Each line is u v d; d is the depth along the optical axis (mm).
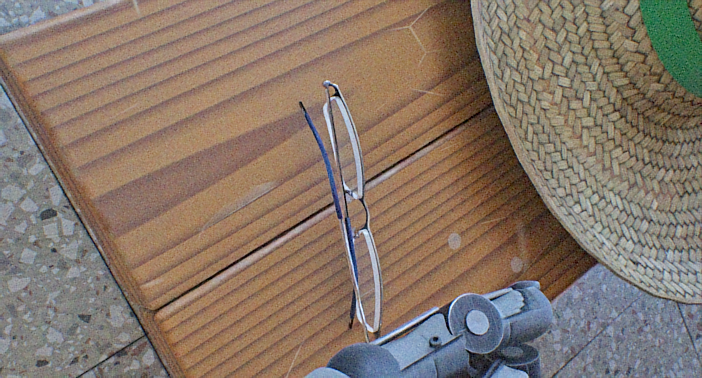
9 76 324
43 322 737
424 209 428
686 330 1285
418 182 426
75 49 326
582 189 492
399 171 419
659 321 1249
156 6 346
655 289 490
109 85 334
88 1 765
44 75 320
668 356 1258
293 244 382
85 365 757
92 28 330
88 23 330
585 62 500
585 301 1156
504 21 458
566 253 490
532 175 425
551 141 480
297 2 386
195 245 353
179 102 351
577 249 496
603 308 1177
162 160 346
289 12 383
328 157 394
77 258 754
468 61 448
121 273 352
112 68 335
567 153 490
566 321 1133
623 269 478
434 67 433
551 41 484
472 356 164
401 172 419
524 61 471
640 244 518
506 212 462
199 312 354
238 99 367
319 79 392
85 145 328
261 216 372
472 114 449
